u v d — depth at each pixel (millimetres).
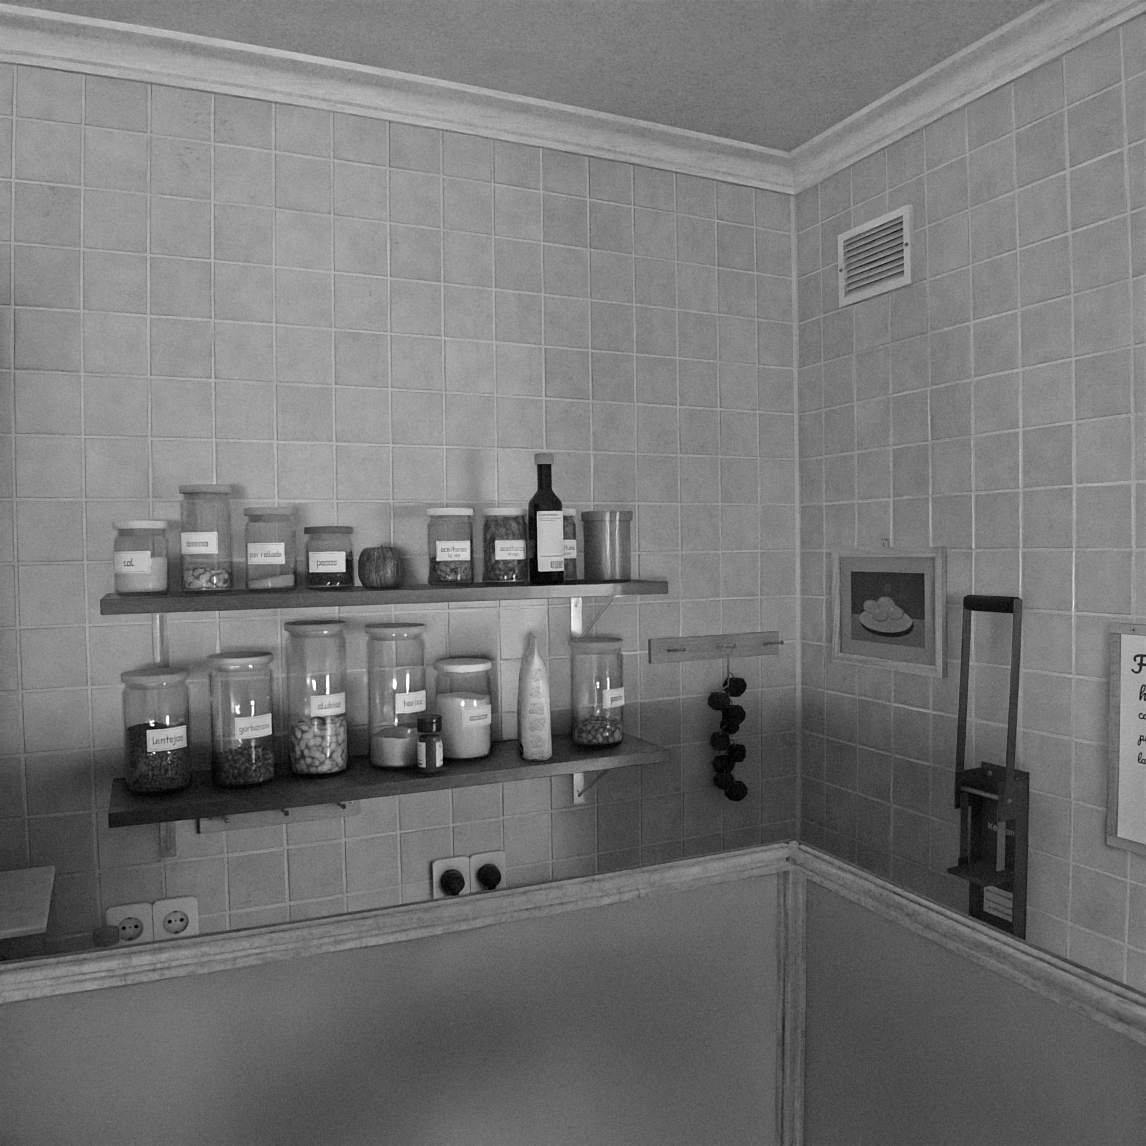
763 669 2006
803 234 2000
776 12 1411
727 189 1946
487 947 758
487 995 758
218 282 1521
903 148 1725
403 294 1655
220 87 1505
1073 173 1402
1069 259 1417
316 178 1585
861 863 1882
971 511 1611
